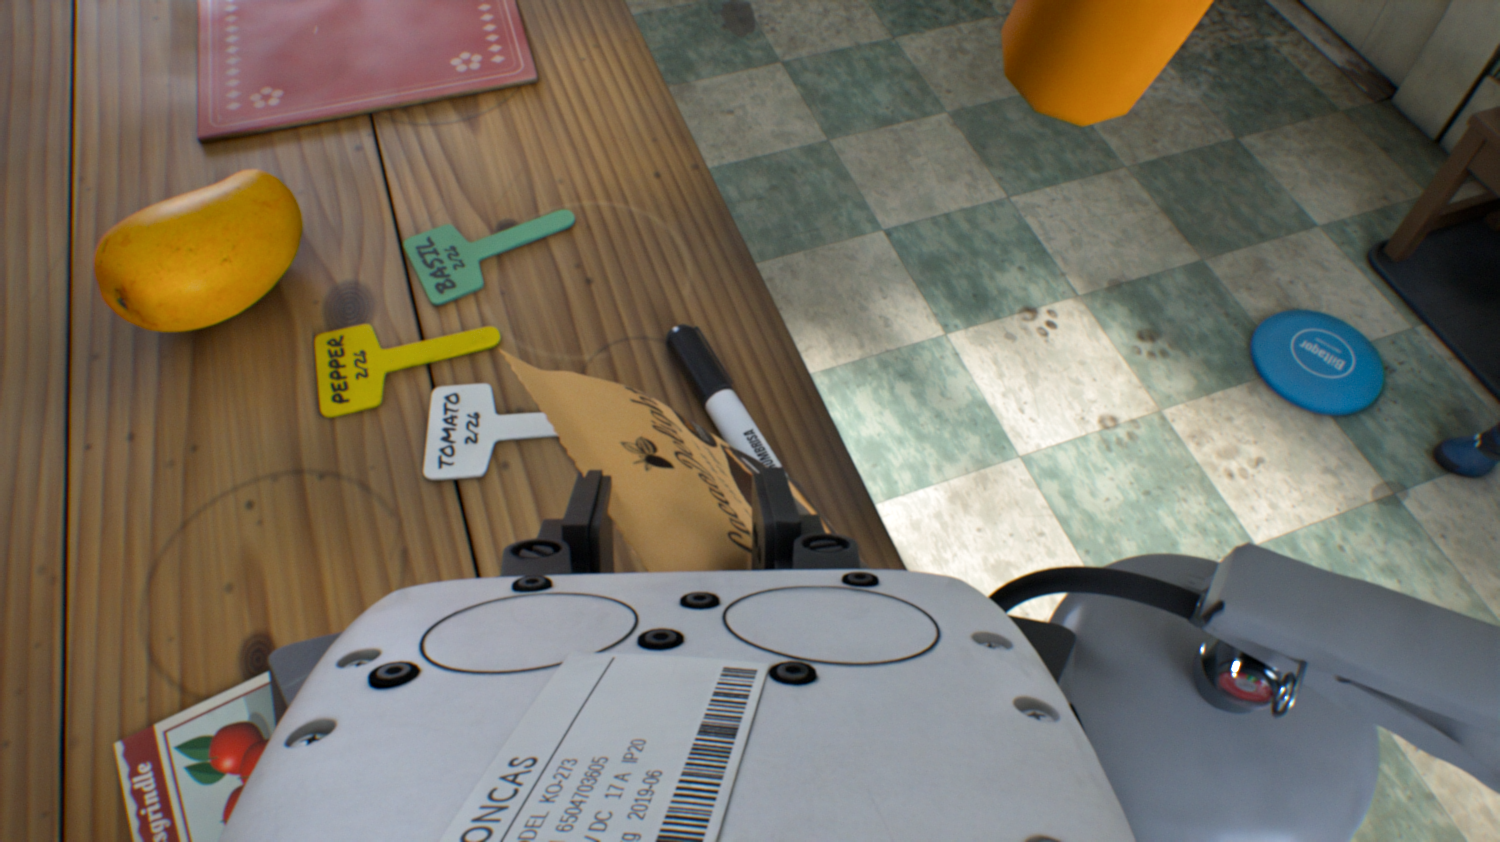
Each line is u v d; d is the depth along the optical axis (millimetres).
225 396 534
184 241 517
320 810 99
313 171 632
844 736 109
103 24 711
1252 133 1830
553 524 221
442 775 102
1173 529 1367
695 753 104
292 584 475
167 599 469
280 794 103
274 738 116
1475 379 1524
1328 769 573
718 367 534
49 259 586
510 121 662
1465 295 1613
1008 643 140
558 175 634
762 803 96
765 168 1746
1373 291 1620
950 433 1446
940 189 1727
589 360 553
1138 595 563
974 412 1468
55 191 617
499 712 114
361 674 127
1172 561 656
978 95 1870
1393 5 1849
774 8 2008
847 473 516
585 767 102
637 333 564
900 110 1841
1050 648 171
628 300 578
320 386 536
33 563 478
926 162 1764
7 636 457
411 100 665
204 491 502
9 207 609
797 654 128
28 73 680
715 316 572
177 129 651
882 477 1402
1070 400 1484
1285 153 1801
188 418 526
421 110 666
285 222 556
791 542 202
